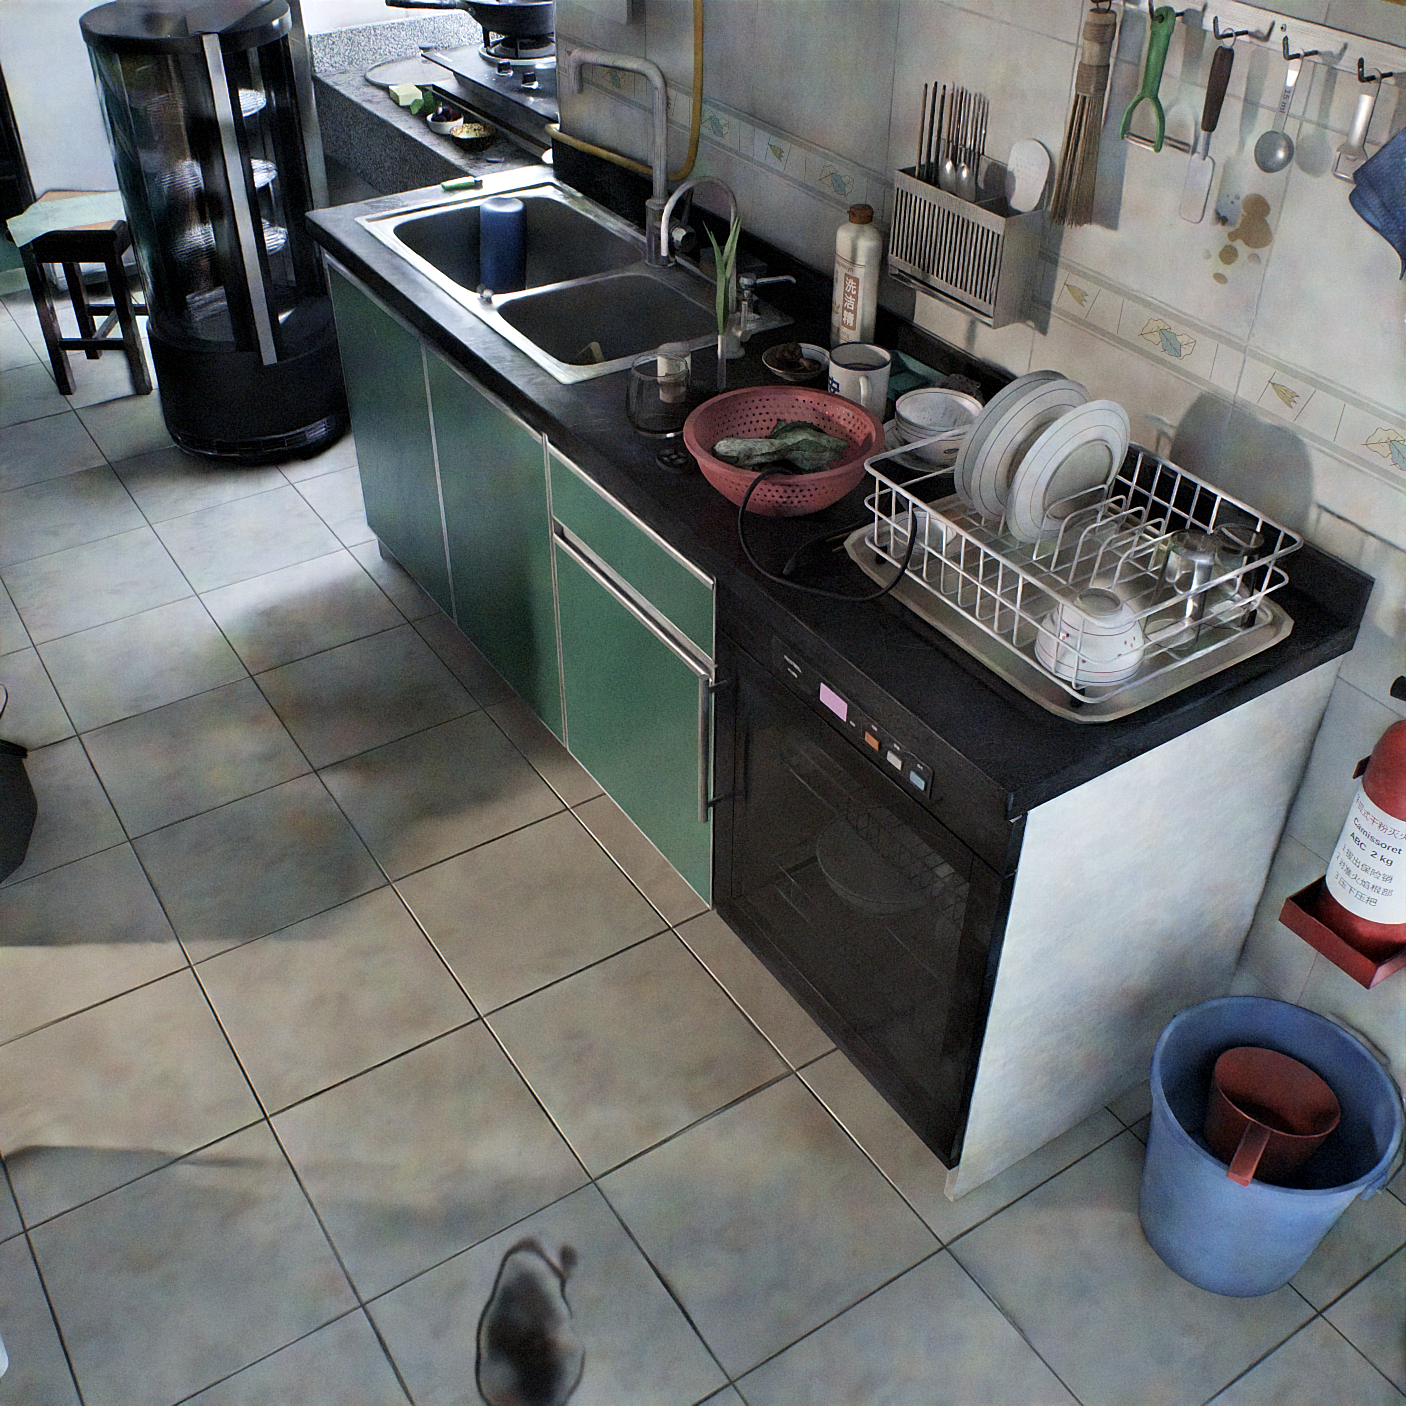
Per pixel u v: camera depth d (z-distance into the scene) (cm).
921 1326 179.0
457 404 239.9
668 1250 187.0
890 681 157.9
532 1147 198.9
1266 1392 172.4
